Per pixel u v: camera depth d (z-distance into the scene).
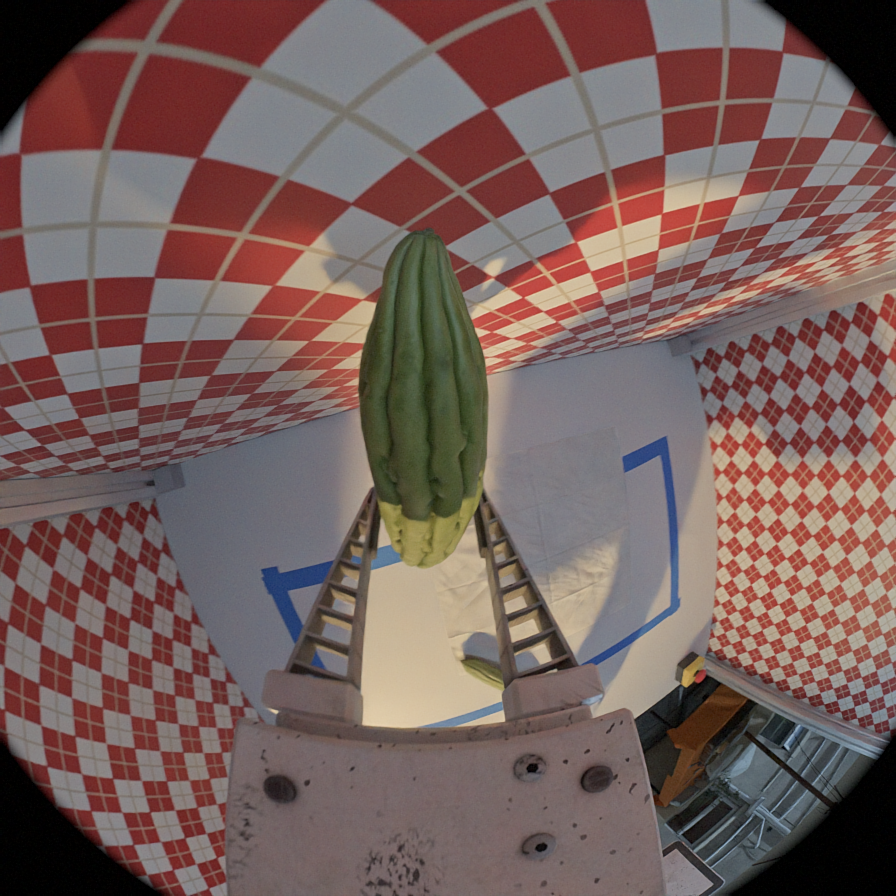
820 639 0.205
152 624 0.248
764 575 0.408
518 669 0.455
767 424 0.395
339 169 0.054
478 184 0.072
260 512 0.396
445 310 0.056
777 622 0.343
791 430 0.339
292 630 0.392
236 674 0.363
